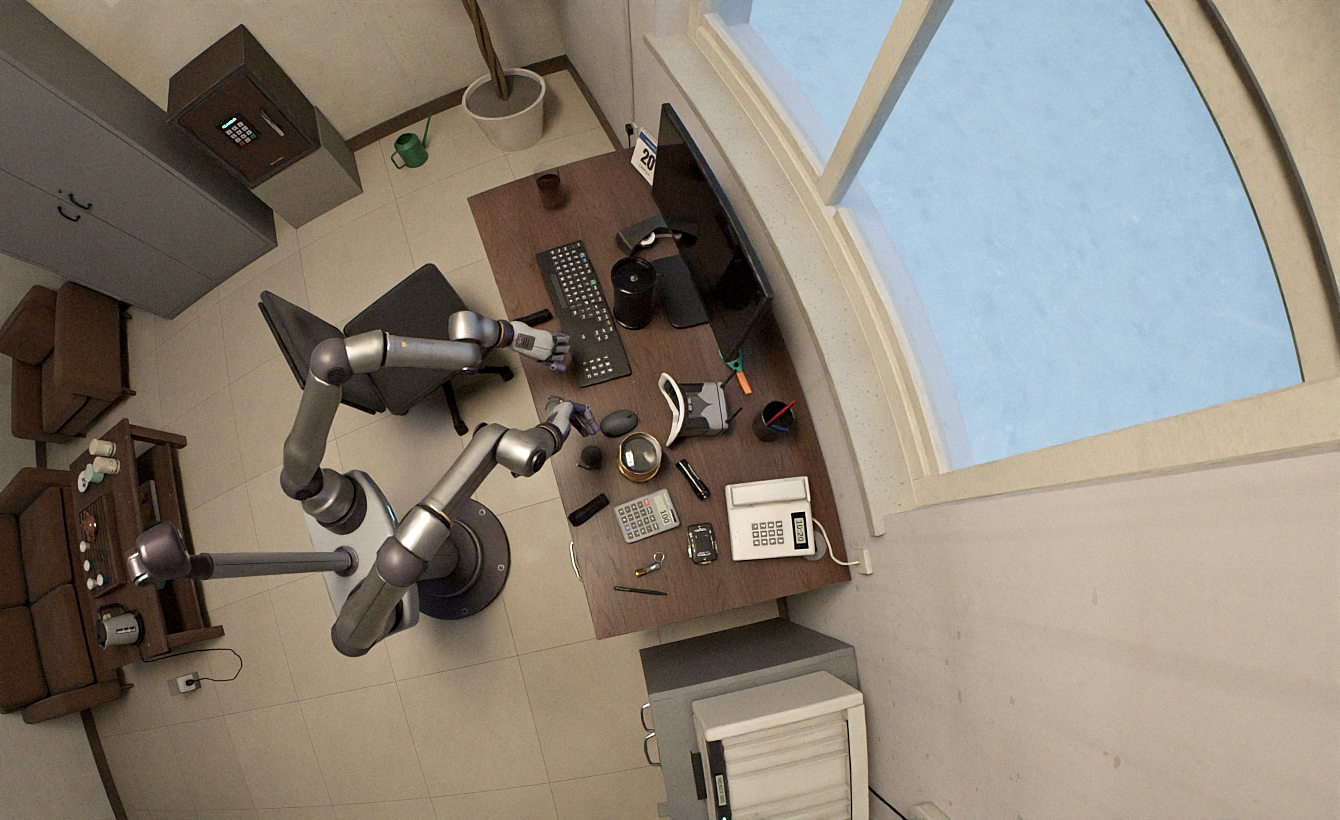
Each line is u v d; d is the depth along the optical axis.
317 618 2.350
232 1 0.905
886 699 0.989
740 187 0.837
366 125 1.811
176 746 2.793
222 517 2.449
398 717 2.296
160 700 2.780
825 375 0.871
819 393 0.970
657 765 1.478
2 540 2.345
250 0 0.927
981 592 0.568
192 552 2.541
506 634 2.102
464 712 2.201
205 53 1.067
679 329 1.094
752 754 1.040
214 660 2.587
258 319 2.249
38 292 1.858
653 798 2.016
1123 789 0.287
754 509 1.078
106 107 0.984
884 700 1.001
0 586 2.321
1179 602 0.211
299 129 1.455
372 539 1.325
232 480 2.402
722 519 1.137
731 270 0.759
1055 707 0.415
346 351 0.844
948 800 0.720
